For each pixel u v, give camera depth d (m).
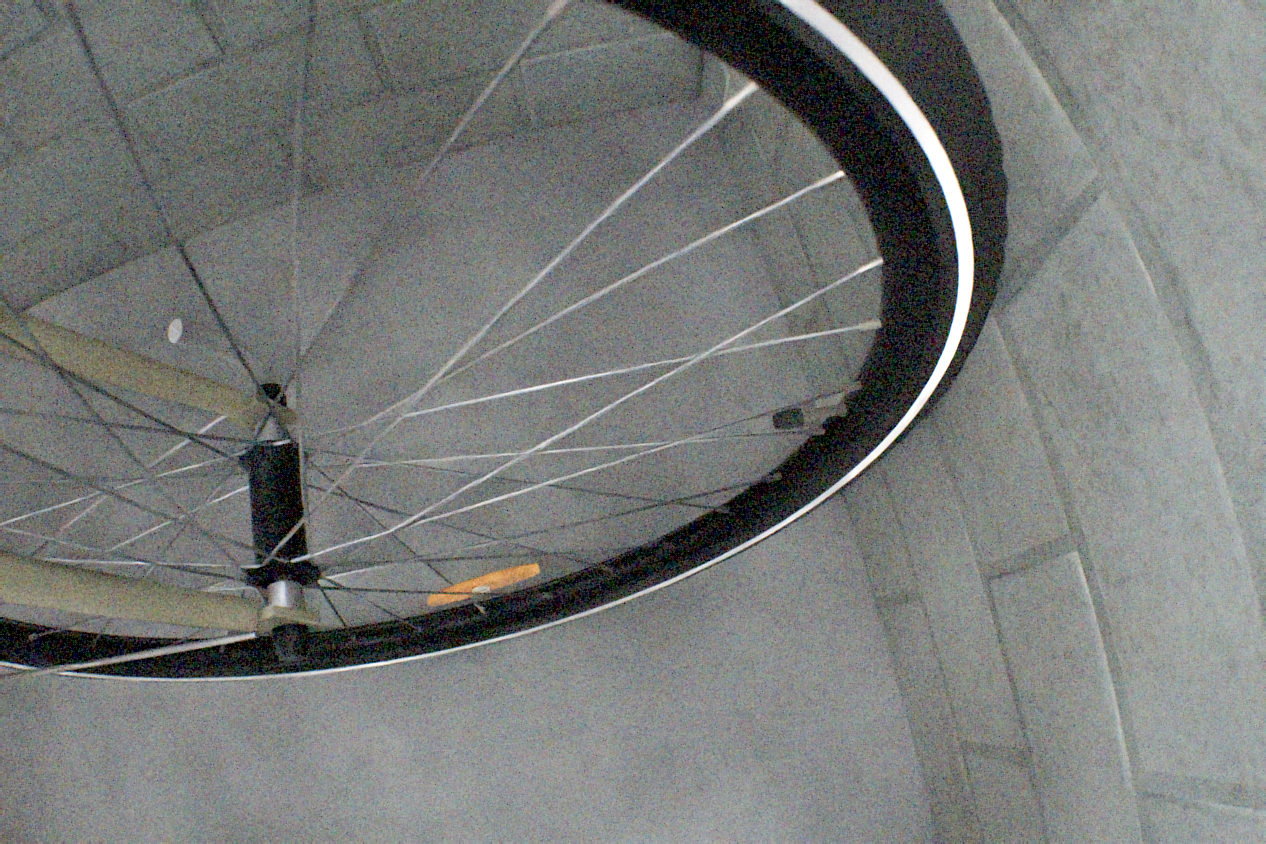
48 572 0.223
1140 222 0.239
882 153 0.211
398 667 0.665
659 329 0.754
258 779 0.631
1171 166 0.211
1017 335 0.348
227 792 0.625
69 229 0.684
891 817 0.626
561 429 0.727
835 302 0.602
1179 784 0.263
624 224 0.787
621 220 0.788
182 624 0.278
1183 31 0.180
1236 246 0.191
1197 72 0.181
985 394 0.397
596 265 0.774
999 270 0.288
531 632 0.647
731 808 0.631
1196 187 0.202
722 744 0.648
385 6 0.587
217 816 0.618
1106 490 0.301
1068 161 0.268
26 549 0.688
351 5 0.572
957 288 0.288
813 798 0.633
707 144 0.816
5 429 0.728
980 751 0.495
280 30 0.568
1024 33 0.267
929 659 0.564
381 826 0.623
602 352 0.748
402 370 0.743
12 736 0.625
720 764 0.643
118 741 0.633
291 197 0.796
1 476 0.711
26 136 0.534
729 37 0.163
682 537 0.565
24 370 0.749
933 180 0.221
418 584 0.686
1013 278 0.341
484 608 0.619
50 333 0.257
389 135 0.755
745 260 0.775
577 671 0.666
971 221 0.242
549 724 0.653
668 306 0.761
